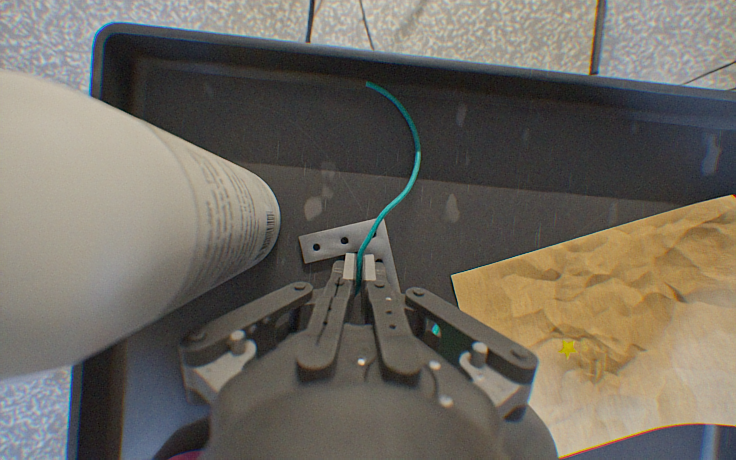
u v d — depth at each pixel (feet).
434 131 0.704
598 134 0.717
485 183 0.712
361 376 0.312
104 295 0.211
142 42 0.612
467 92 0.693
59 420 3.520
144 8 3.399
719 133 0.727
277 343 0.441
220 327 0.370
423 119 0.702
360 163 0.700
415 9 3.503
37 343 0.199
